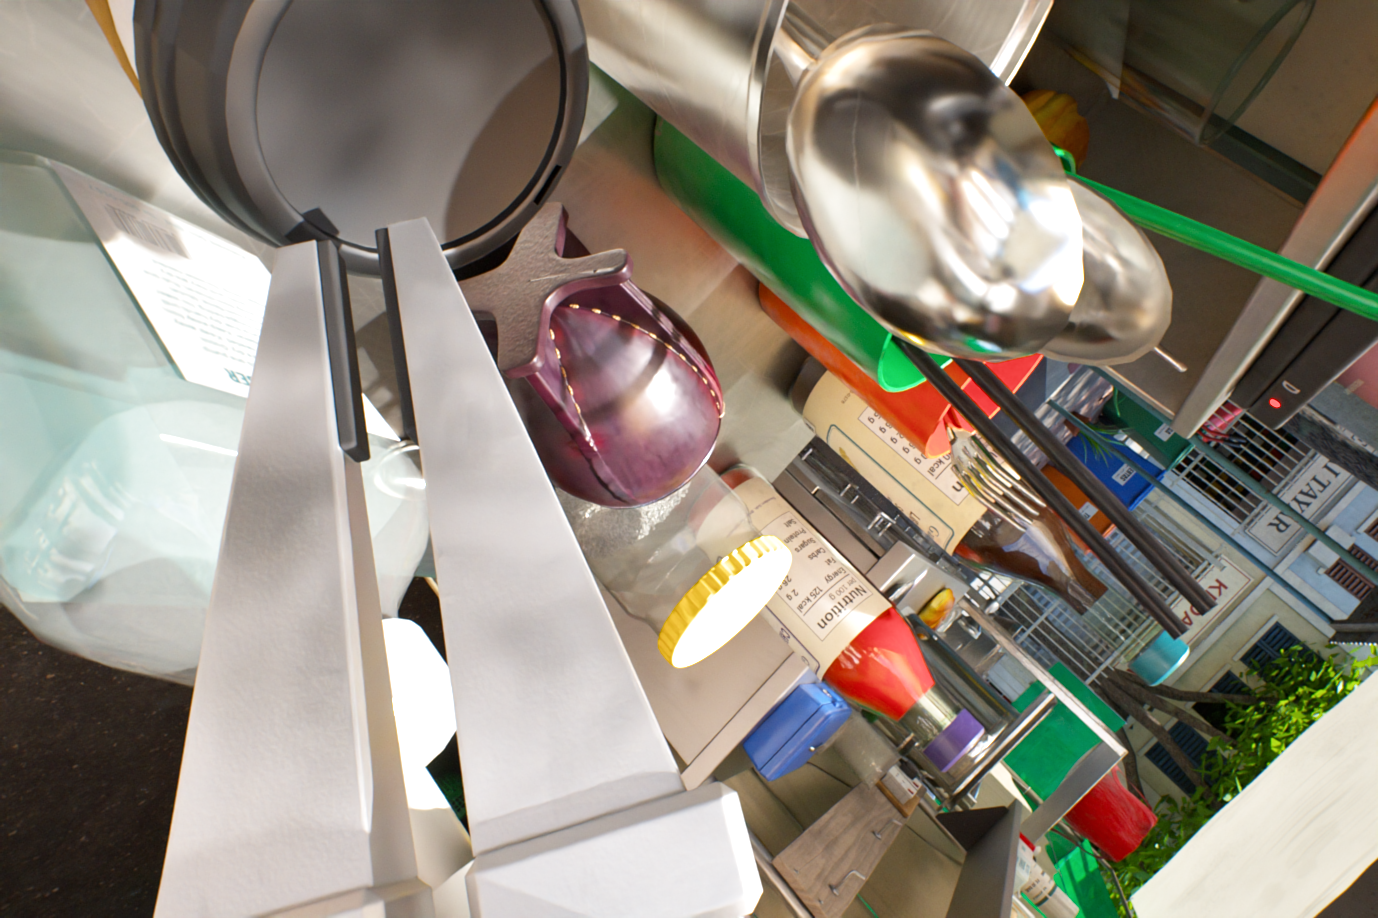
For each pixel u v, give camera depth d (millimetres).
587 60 132
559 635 89
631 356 282
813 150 125
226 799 82
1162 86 586
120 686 1526
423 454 99
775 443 604
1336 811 3264
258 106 106
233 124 104
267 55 103
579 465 297
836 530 1479
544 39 126
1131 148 587
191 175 113
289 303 108
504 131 132
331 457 98
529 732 85
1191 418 506
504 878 78
